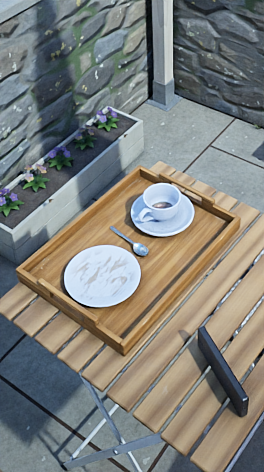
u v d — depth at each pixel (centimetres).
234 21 291.0
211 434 120.0
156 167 180.4
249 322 139.3
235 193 275.7
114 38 290.9
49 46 255.2
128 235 158.8
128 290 143.5
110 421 152.9
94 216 164.2
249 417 122.5
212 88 318.6
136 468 156.4
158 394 126.5
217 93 318.3
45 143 273.0
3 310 142.9
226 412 123.3
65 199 257.5
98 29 278.7
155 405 124.7
